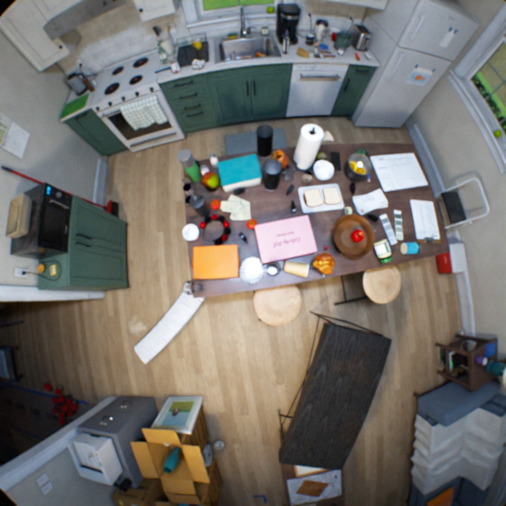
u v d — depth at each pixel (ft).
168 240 7.003
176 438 3.981
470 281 5.892
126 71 4.956
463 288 6.215
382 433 5.666
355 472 5.378
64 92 4.678
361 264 3.786
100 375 6.157
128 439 4.096
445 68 4.219
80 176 5.990
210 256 3.539
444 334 6.247
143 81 4.795
